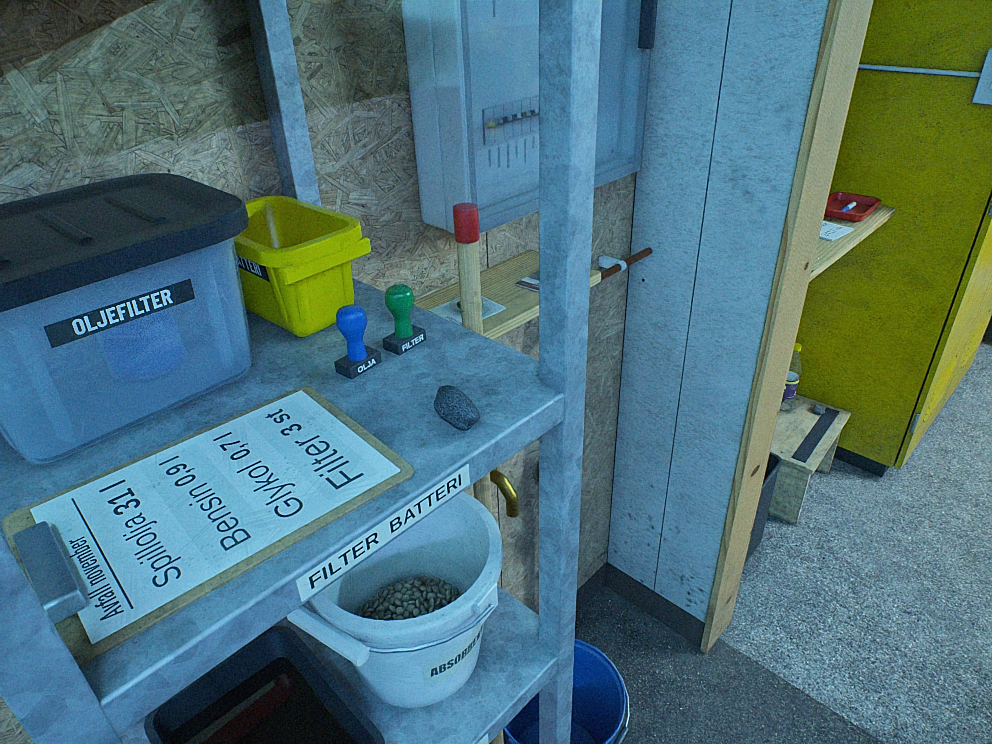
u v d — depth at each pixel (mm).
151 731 649
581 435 625
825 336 2184
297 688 721
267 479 490
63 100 599
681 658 1717
